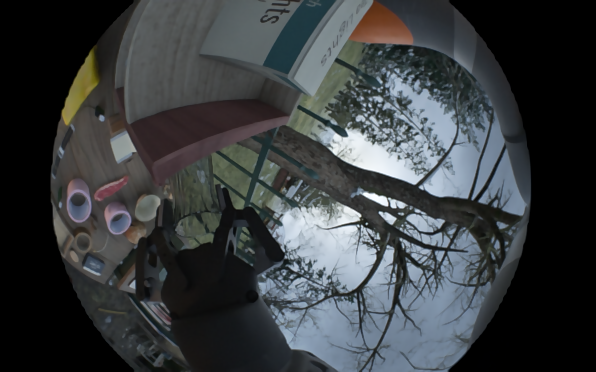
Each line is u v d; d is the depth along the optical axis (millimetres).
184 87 61
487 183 431
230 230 101
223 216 112
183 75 54
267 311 67
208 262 75
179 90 59
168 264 64
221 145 73
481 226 563
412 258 1943
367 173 1507
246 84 115
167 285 57
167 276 62
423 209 1217
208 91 82
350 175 1550
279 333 55
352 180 1555
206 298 62
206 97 85
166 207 107
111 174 158
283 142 1579
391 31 81
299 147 1546
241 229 970
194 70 58
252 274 84
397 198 1394
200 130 62
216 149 71
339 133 392
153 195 315
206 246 90
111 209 164
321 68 64
